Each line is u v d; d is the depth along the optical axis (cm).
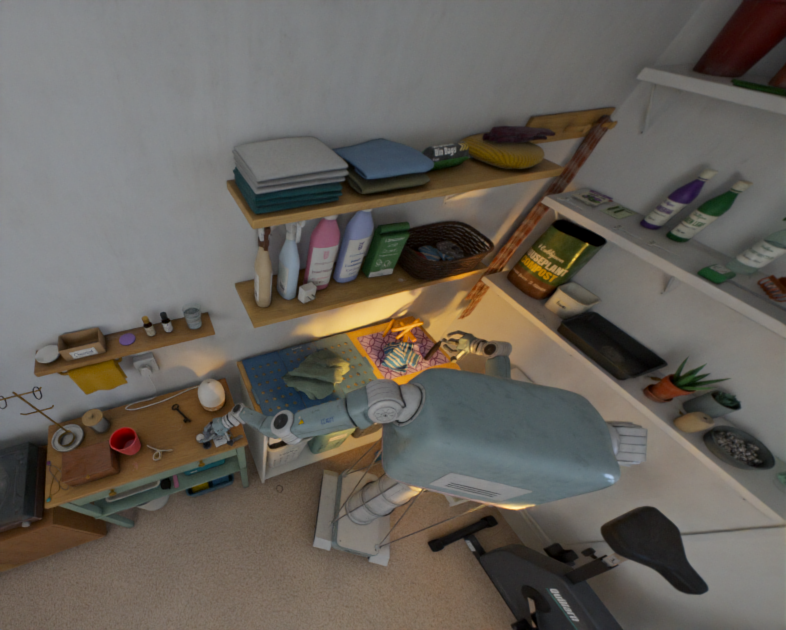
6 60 49.3
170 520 178.6
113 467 109.7
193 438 123.1
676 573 87.3
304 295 93.1
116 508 141.9
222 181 75.0
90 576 162.4
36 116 55.5
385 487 115.7
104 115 58.4
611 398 118.6
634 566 127.0
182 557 167.9
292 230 79.4
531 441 58.7
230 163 72.3
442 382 66.9
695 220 84.3
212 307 107.5
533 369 143.2
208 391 119.1
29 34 48.0
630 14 74.9
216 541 172.6
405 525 178.4
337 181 64.8
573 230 113.6
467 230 119.0
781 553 90.7
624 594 133.4
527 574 134.1
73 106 56.1
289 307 95.0
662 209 88.9
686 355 97.5
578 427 60.5
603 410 122.1
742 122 77.8
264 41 57.4
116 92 56.4
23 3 45.6
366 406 70.3
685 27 81.6
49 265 77.6
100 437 122.9
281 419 88.8
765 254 75.6
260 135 69.7
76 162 62.7
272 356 137.0
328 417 77.8
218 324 115.5
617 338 110.3
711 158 83.4
